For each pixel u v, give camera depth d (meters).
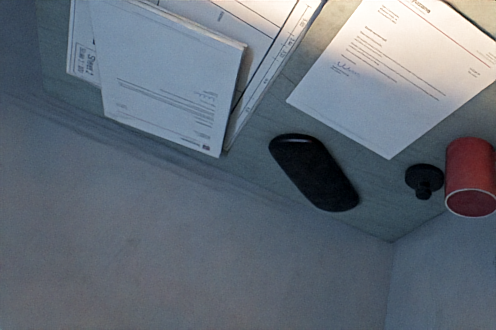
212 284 0.653
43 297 0.535
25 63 0.706
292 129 0.642
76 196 0.625
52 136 0.659
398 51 0.494
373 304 0.783
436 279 0.696
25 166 0.613
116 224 0.631
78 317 0.541
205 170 0.765
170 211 0.686
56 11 0.540
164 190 0.702
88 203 0.628
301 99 0.584
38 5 0.537
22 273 0.538
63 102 0.701
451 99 0.537
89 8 0.527
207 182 0.753
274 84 0.575
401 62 0.506
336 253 0.807
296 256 0.758
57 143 0.656
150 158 0.723
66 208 0.609
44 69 0.632
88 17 0.538
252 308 0.663
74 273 0.567
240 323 0.640
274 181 0.763
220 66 0.540
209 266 0.667
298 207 0.824
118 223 0.634
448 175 0.559
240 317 0.646
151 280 0.611
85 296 0.559
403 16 0.458
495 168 0.563
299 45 0.516
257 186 0.803
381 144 0.629
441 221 0.775
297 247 0.770
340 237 0.835
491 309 0.550
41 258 0.558
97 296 0.565
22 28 0.742
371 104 0.568
